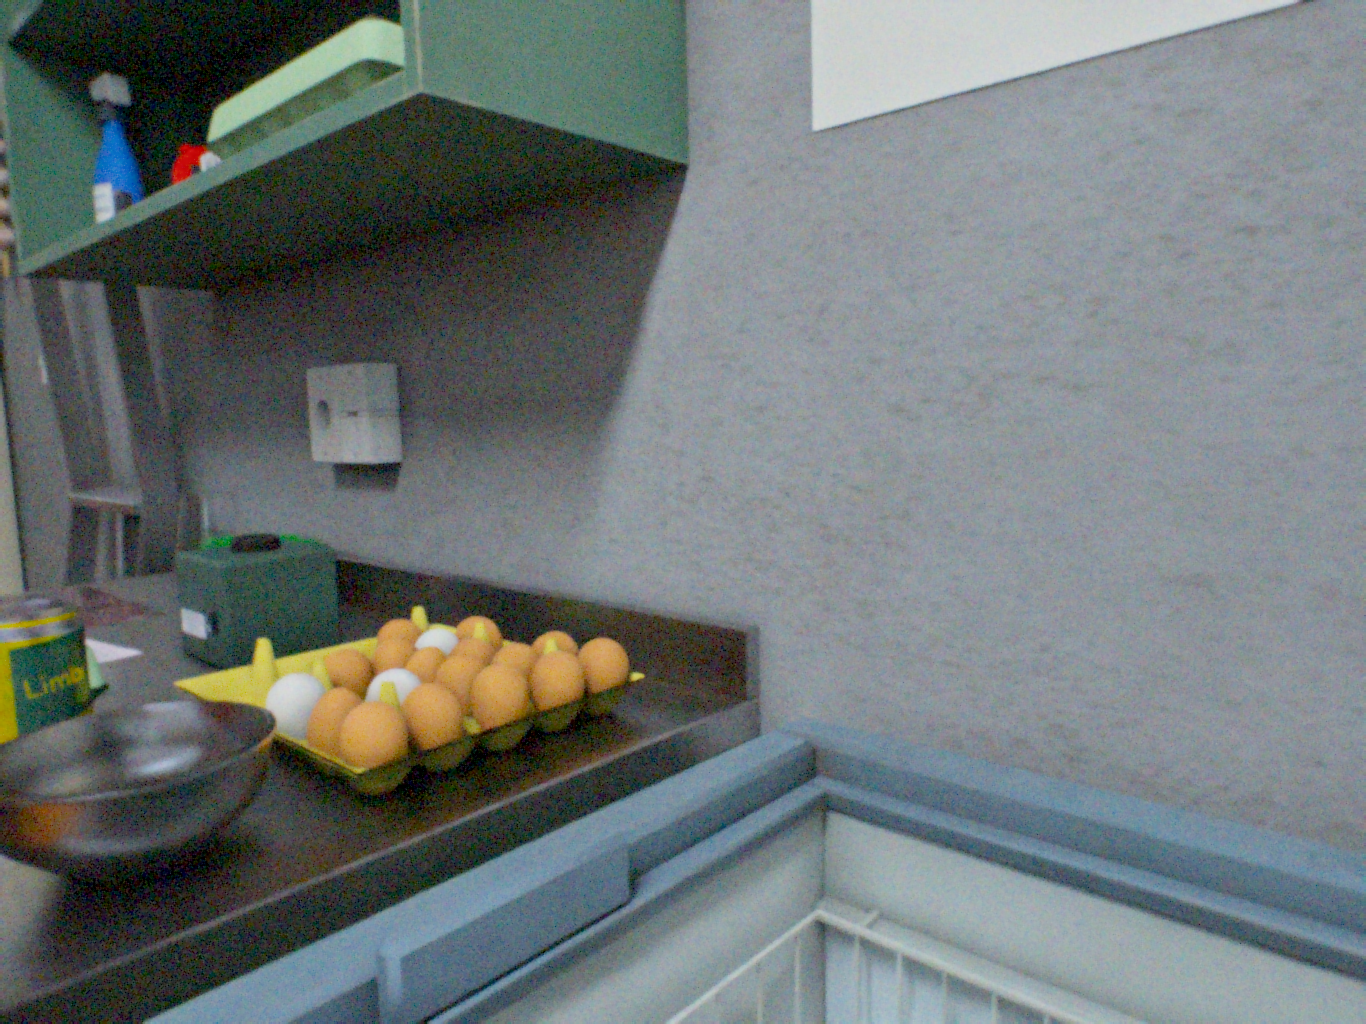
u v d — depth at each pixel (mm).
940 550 652
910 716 682
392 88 601
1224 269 518
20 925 449
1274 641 519
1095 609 584
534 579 969
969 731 651
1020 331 599
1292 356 500
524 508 969
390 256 1095
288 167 746
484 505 1016
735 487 773
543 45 650
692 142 768
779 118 708
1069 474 587
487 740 648
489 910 410
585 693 726
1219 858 477
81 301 1894
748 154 730
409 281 1073
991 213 604
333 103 710
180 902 467
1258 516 519
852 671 712
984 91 599
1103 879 498
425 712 609
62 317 1738
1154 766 569
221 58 1278
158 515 1513
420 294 1060
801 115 694
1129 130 544
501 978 419
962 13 602
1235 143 509
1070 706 601
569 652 751
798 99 694
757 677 771
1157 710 565
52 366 1730
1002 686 631
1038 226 585
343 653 723
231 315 1411
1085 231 566
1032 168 584
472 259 987
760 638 771
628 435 853
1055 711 608
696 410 794
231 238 1027
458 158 733
